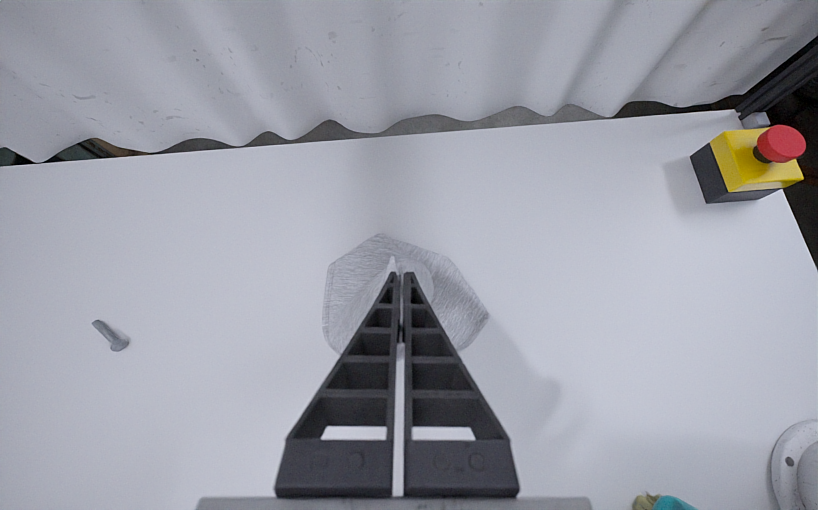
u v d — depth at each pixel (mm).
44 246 418
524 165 447
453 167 447
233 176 444
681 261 411
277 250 416
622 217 427
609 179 441
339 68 362
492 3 312
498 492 95
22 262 413
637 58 383
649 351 382
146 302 399
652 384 372
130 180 443
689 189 437
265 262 412
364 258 402
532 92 446
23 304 399
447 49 369
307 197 436
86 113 388
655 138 458
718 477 347
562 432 359
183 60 332
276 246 417
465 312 391
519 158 450
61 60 322
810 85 1283
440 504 94
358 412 118
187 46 325
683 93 451
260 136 1485
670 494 343
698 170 437
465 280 396
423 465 96
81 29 308
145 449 356
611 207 431
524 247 416
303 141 1477
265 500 93
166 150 1467
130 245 418
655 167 446
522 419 363
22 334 389
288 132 444
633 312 394
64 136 443
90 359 381
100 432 361
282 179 443
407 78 401
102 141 1186
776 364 378
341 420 121
